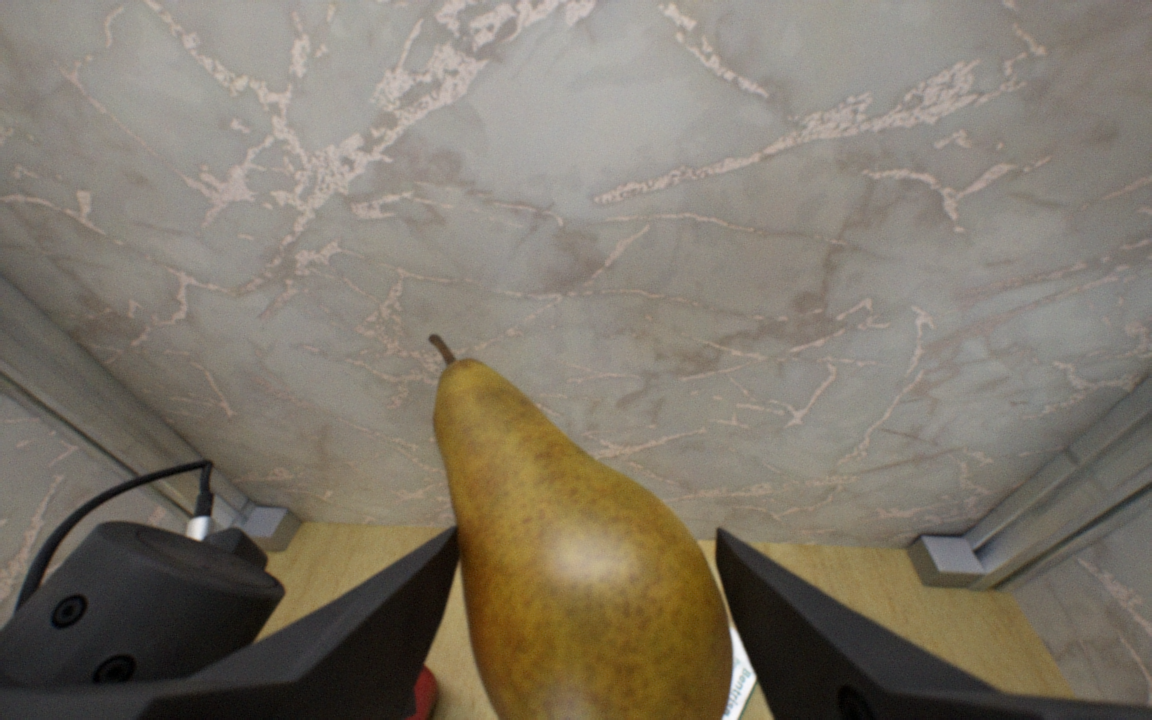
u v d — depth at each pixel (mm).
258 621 145
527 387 331
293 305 294
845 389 306
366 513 496
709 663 95
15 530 330
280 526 489
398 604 86
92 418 346
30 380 310
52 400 324
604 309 275
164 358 341
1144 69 174
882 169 207
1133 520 317
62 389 327
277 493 480
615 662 88
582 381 321
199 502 230
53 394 322
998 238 225
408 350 314
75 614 116
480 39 185
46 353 325
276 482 463
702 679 93
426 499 462
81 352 339
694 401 326
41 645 113
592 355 303
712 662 96
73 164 238
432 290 276
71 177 243
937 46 174
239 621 137
